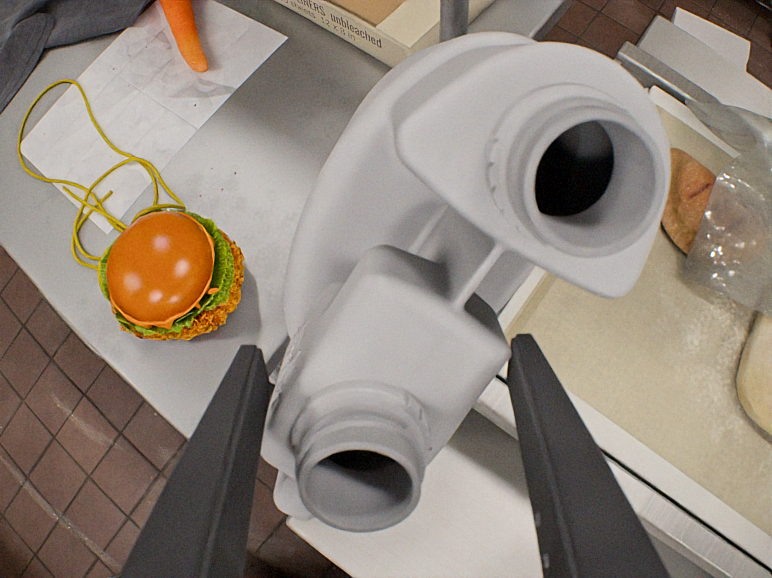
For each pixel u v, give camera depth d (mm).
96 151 598
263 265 544
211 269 475
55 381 1459
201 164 581
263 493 1346
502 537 460
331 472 130
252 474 114
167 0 613
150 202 573
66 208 580
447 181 108
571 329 415
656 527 364
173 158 586
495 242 115
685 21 1549
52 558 1316
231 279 487
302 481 112
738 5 1692
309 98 594
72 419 1426
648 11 1690
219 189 570
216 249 490
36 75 645
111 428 1413
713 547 354
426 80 142
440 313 118
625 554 78
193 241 465
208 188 572
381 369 123
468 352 121
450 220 156
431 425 128
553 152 201
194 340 527
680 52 588
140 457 1387
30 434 1419
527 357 121
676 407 393
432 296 119
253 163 576
